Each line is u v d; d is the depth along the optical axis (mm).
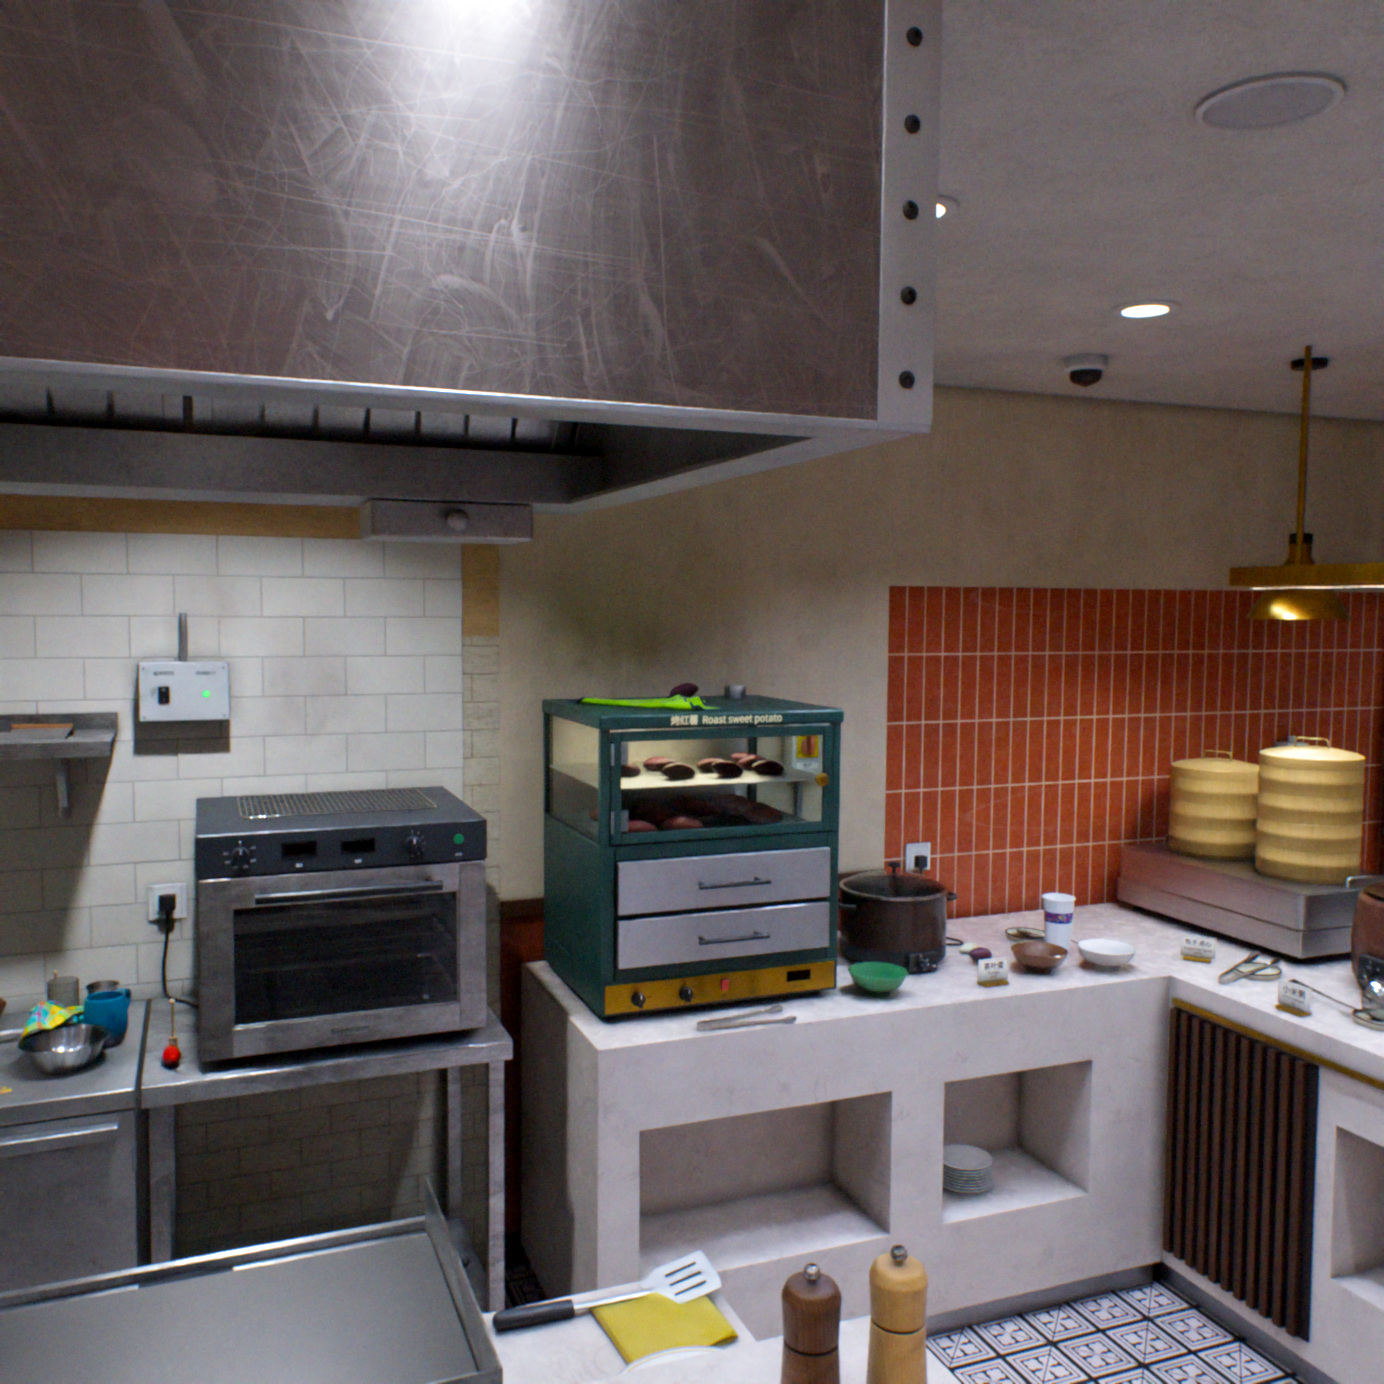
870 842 3763
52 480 1333
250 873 2548
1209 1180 3168
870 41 847
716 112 810
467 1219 3374
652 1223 3063
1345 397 3927
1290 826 3496
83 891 2961
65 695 2917
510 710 3318
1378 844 4564
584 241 783
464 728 3275
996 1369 2981
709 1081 2805
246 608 3051
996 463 3835
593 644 3392
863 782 3739
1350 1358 2803
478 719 3288
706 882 2897
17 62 663
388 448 1460
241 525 3036
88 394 1340
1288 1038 2937
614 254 791
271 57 708
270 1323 1302
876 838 3770
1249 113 1673
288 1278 1388
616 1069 2719
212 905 2526
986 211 2105
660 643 3464
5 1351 1255
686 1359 1153
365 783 3187
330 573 3118
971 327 2969
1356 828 3481
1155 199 2042
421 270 747
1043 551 3923
